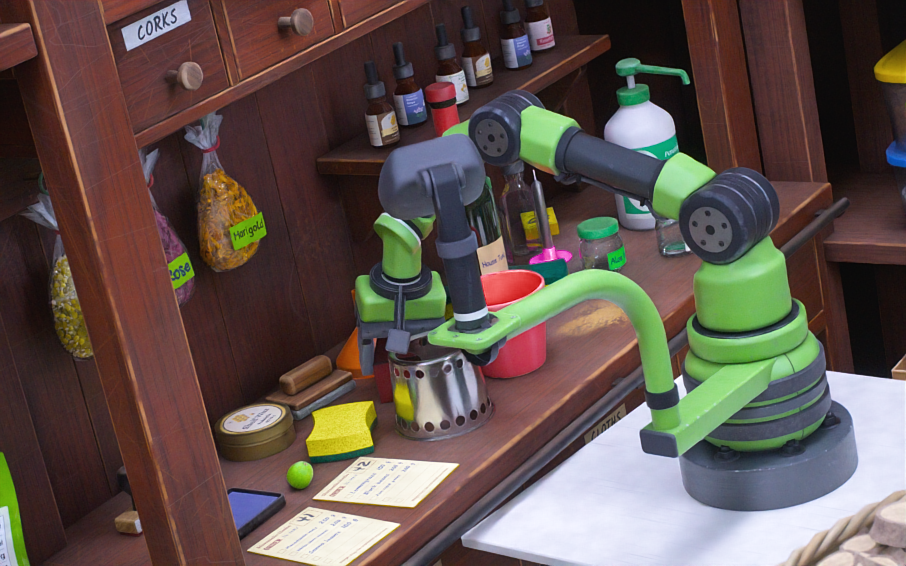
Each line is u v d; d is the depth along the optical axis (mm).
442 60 2599
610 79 3077
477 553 2222
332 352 2564
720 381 2003
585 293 1827
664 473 2171
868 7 2953
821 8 3041
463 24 2756
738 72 2770
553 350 2432
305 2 2114
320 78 2530
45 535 2169
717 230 2004
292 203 2501
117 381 1915
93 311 1895
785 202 2744
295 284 2514
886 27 2976
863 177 3046
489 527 2136
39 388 2194
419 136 2530
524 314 1786
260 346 2469
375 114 2491
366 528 2092
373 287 2317
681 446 1923
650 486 2150
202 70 1999
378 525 2093
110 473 2283
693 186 2022
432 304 2325
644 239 2719
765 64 2774
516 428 2250
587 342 2434
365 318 2320
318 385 2417
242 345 2444
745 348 2023
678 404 1973
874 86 2997
